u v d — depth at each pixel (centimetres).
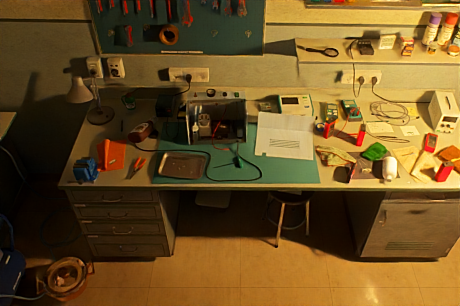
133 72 270.3
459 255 302.6
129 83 276.3
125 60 264.0
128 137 247.9
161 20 243.5
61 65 266.0
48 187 338.1
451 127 260.1
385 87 281.2
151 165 239.6
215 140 248.7
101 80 274.4
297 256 299.0
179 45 255.1
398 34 253.6
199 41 253.4
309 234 312.3
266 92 279.3
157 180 231.0
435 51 242.7
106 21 243.5
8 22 245.0
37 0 235.9
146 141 253.3
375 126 267.6
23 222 314.0
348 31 251.8
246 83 277.5
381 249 282.1
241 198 334.7
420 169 240.0
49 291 261.4
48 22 245.3
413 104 284.5
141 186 228.7
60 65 266.0
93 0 234.6
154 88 275.9
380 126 267.7
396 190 233.6
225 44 255.0
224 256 297.7
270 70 270.6
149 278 284.5
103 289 278.2
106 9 238.4
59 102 286.6
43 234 307.0
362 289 282.4
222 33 249.8
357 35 253.8
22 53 259.6
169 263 292.8
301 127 260.2
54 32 249.8
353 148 253.1
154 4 236.7
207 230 312.7
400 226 263.7
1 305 244.6
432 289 283.6
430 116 274.3
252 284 283.1
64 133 306.6
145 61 264.7
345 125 267.7
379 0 215.8
